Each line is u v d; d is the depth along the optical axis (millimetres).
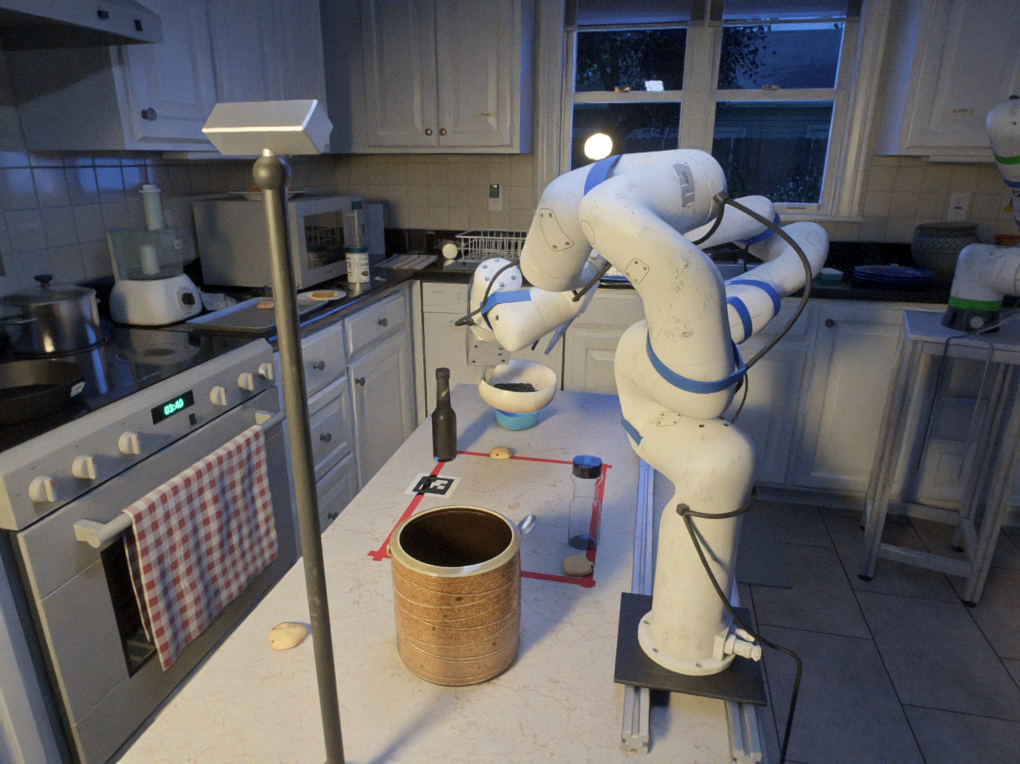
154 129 1683
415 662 842
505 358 1195
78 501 1146
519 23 2614
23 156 1680
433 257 3004
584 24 2827
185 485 1313
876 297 2325
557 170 3052
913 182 2738
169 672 1406
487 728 782
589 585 1045
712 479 731
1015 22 2242
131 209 2040
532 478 1396
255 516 1567
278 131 459
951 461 2461
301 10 2297
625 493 1334
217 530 1416
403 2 2669
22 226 1693
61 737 1204
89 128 1628
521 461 1474
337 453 2162
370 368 2364
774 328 2452
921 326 2056
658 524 1221
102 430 1189
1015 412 1896
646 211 641
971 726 1659
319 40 2428
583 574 1063
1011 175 1936
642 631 875
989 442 2256
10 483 1021
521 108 2745
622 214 640
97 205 1915
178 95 1757
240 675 860
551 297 1012
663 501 1303
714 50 2836
